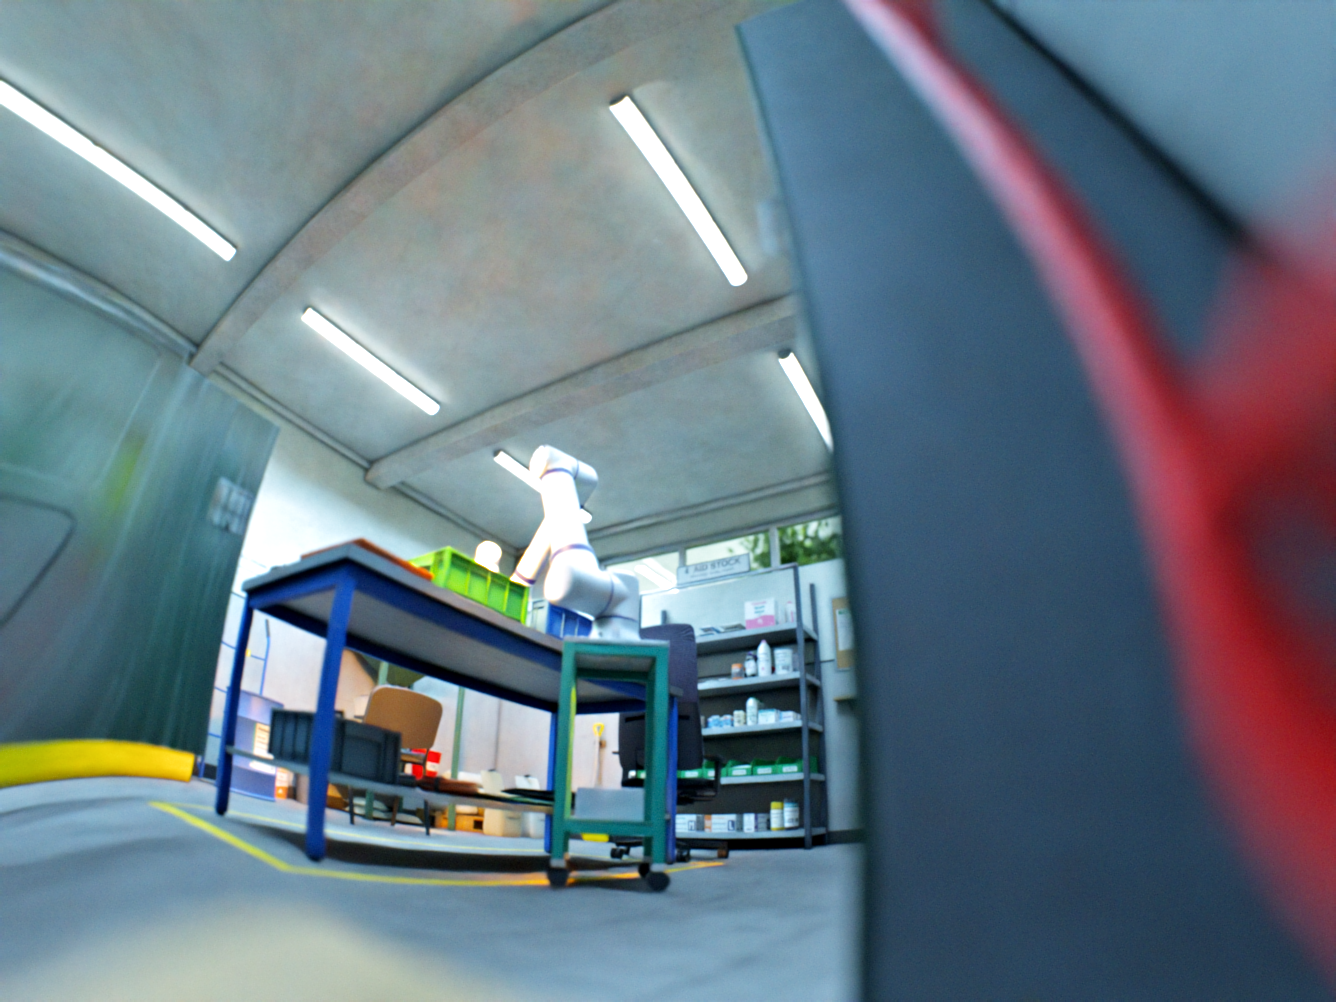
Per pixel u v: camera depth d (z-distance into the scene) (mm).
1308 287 72
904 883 365
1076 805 324
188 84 1926
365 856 1511
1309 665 100
